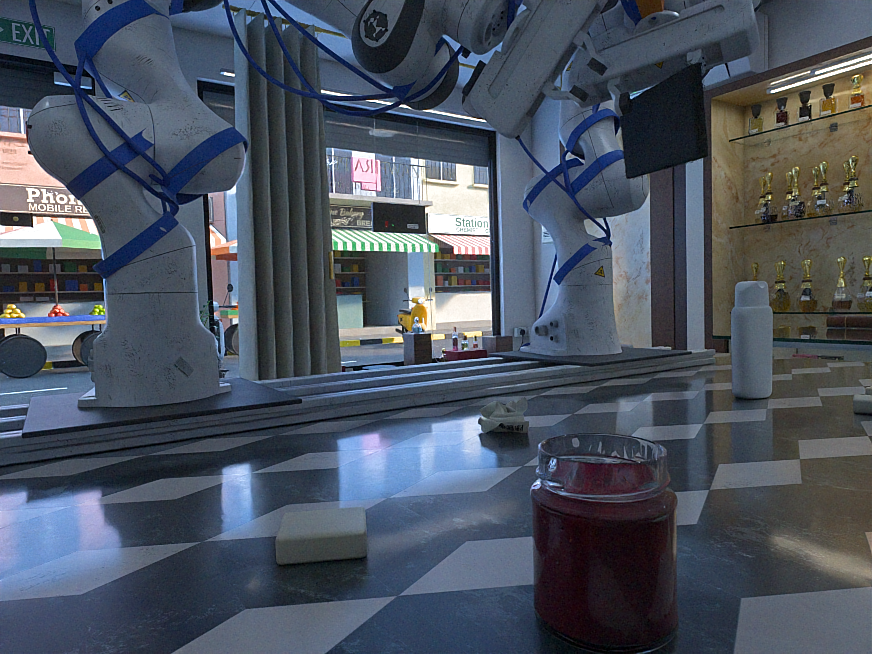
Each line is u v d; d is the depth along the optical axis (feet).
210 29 10.746
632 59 2.169
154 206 10.487
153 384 2.411
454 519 1.386
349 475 1.763
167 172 2.493
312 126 9.674
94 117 2.296
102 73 2.547
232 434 2.373
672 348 11.087
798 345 5.832
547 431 2.256
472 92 2.323
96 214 2.402
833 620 0.920
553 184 3.959
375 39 2.292
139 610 1.014
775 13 10.289
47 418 2.198
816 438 2.030
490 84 2.284
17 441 2.007
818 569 1.087
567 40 2.133
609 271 3.924
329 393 2.717
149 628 0.956
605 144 3.831
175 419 2.275
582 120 3.885
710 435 2.117
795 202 9.513
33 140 2.264
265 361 9.684
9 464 1.998
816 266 9.921
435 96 2.660
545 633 0.907
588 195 3.830
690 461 1.800
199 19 10.361
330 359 10.398
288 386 3.251
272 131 9.601
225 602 1.032
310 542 1.168
